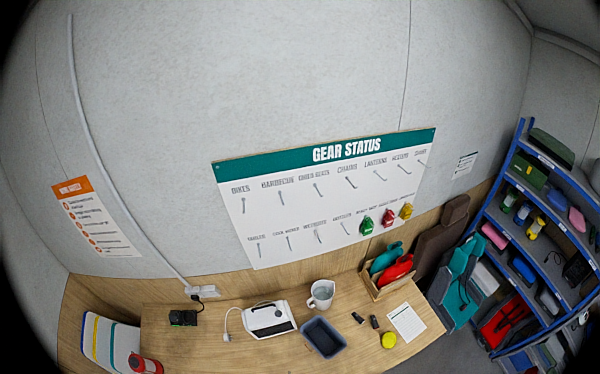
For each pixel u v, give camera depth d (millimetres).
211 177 509
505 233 931
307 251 807
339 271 1048
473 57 577
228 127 458
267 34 376
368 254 1048
